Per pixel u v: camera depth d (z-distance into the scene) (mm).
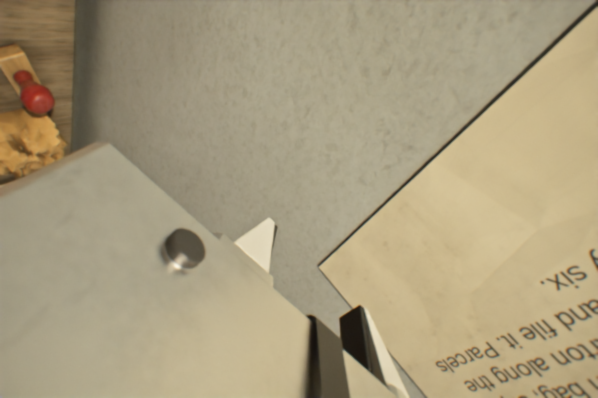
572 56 149
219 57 290
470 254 203
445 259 214
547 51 155
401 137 210
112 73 416
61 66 418
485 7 165
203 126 332
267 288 59
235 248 77
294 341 55
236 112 297
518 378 207
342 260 268
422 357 247
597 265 166
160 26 329
